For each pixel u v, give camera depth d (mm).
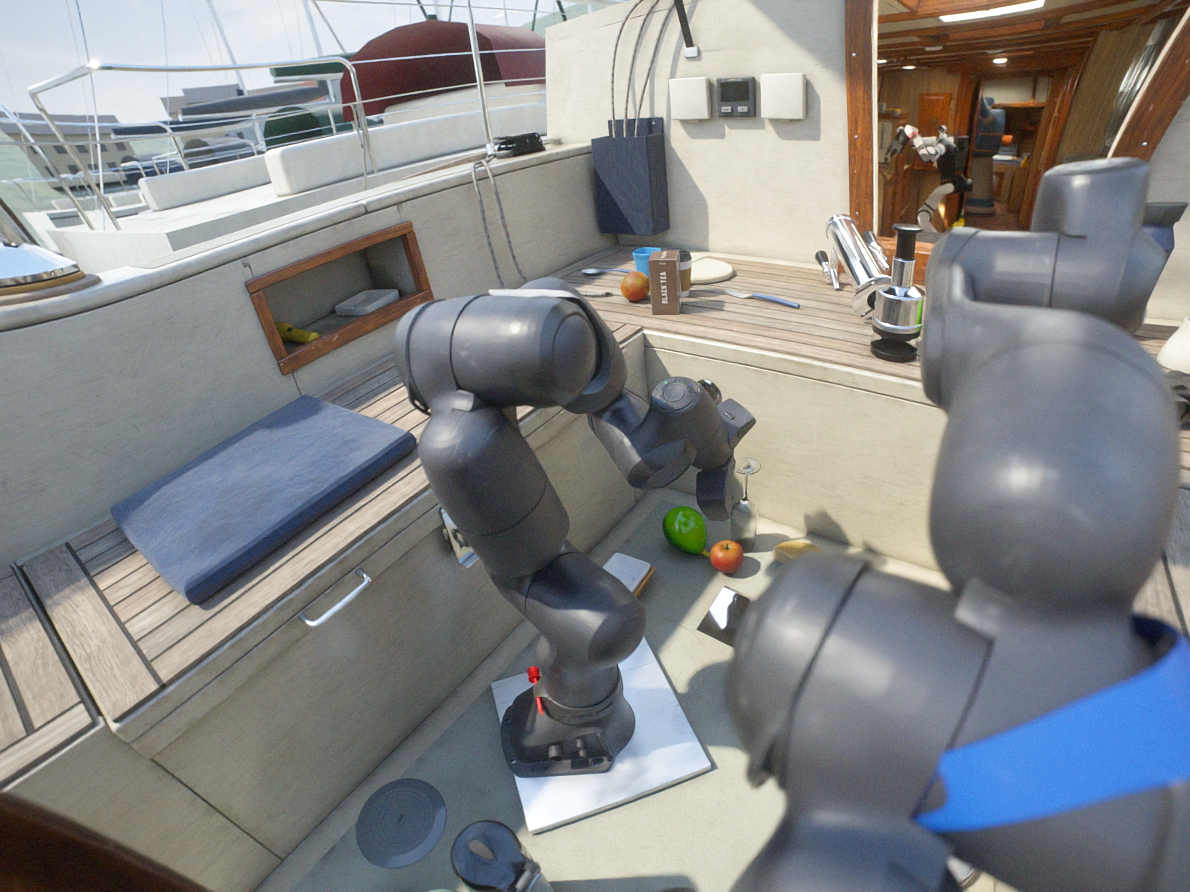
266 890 720
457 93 4675
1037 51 3742
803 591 244
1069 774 168
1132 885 160
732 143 1539
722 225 1698
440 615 943
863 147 1315
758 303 1328
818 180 1463
